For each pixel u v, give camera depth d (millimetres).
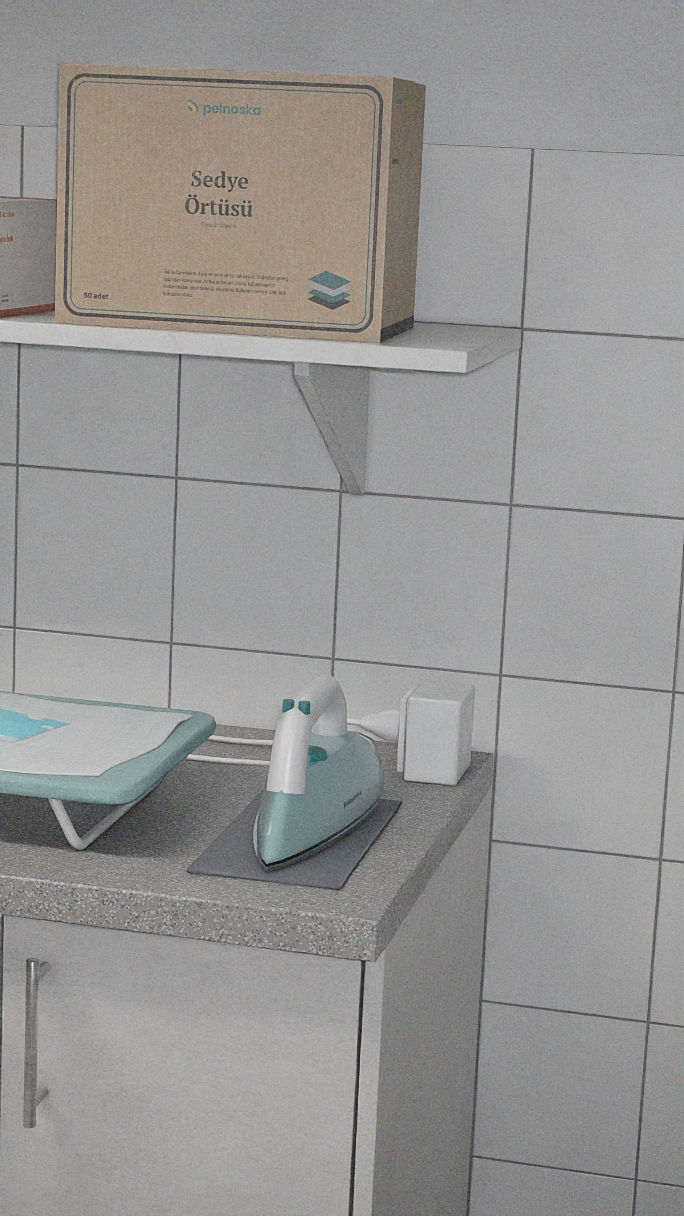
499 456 2553
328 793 2218
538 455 2542
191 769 2480
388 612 2618
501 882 2648
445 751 2454
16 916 2102
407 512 2590
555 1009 2664
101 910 2079
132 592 2687
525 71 2469
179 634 2683
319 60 2520
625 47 2440
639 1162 2673
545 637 2580
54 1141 2182
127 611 2693
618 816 2599
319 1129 2113
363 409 2554
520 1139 2703
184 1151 2151
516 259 2506
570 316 2504
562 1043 2668
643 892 2609
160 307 2281
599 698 2578
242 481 2630
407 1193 2301
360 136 2211
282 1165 2129
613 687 2574
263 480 2623
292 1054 2105
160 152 2250
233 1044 2118
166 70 2233
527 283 2508
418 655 2619
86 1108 2167
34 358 2661
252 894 2074
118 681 2713
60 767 2178
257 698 2676
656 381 2495
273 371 2595
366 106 2205
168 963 2118
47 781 2139
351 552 2614
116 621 2699
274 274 2253
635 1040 2646
